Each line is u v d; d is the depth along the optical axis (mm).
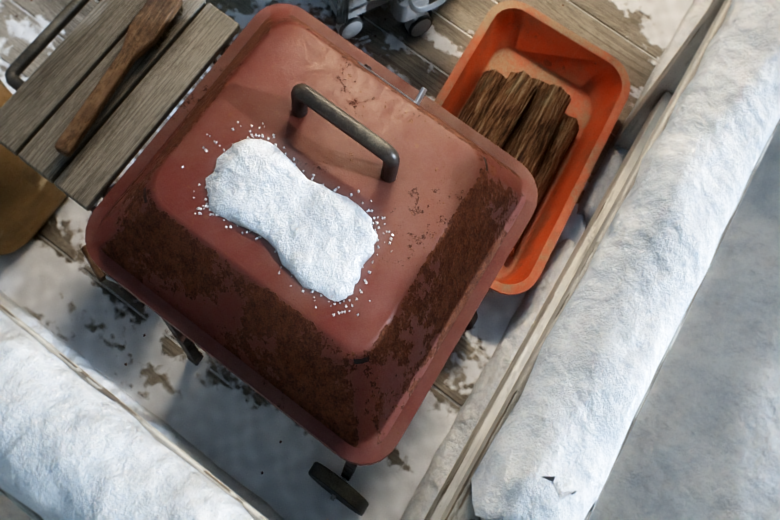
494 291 1874
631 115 1975
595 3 2180
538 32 2028
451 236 986
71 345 1735
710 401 1371
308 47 1038
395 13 1973
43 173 1119
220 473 1648
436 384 1788
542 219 1918
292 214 943
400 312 941
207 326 1011
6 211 1635
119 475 745
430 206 982
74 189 1116
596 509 1368
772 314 1407
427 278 969
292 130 997
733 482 1283
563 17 2154
